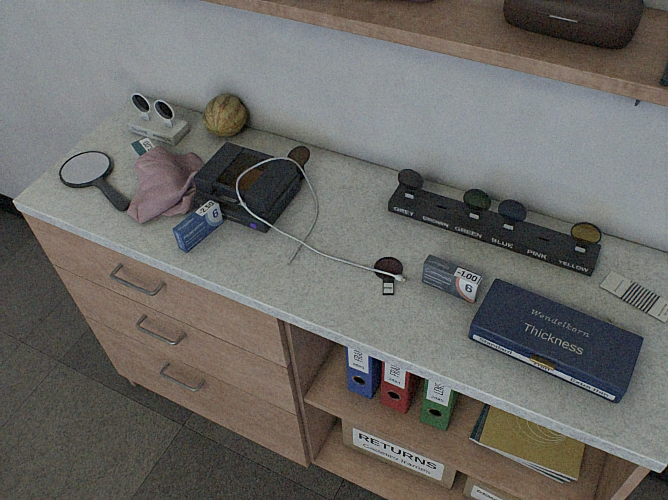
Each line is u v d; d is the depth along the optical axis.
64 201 1.296
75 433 1.834
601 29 0.761
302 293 1.108
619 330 0.975
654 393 0.948
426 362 1.005
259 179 1.199
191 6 1.254
